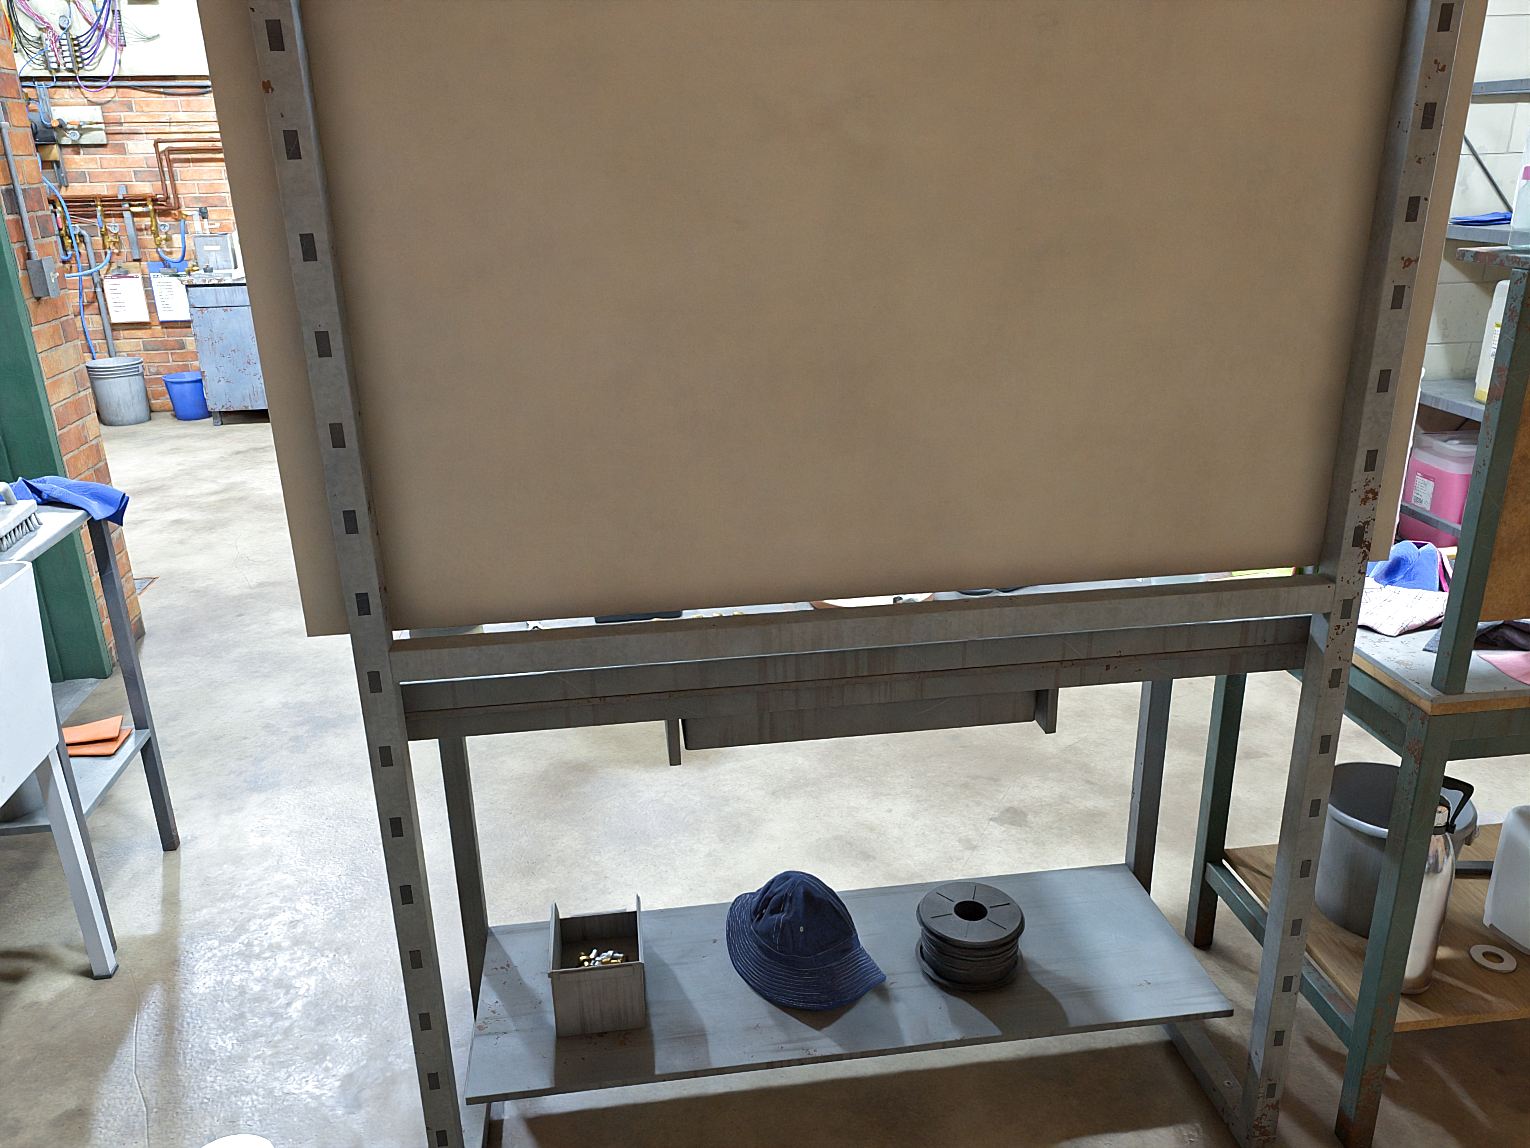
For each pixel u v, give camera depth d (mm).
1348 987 1920
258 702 3505
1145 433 1474
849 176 1321
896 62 1287
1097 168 1355
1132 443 1476
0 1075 2111
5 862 2744
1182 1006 1890
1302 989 1986
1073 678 1625
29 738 2056
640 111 1269
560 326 1335
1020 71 1307
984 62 1299
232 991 2301
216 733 3324
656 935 2087
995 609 1483
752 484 1429
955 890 2024
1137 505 1506
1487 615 1581
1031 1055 2090
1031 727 3243
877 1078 2047
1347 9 1332
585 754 3157
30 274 3393
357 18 1205
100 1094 2061
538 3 1222
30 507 2250
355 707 3458
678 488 1418
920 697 1603
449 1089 1623
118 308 7228
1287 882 1701
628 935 2078
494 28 1224
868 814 2844
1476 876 2196
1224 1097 1939
